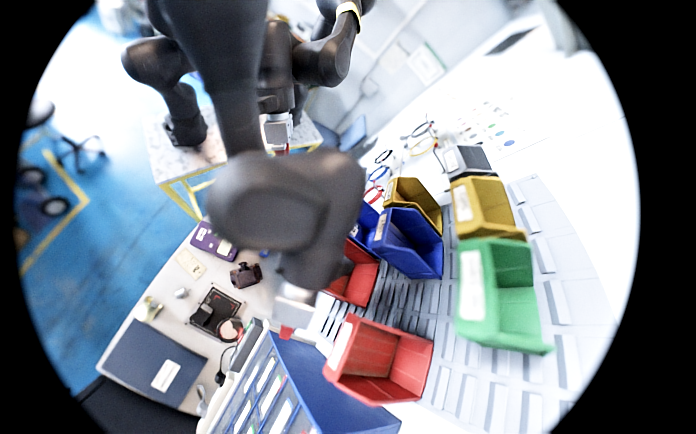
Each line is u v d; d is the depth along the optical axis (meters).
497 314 0.138
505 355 0.101
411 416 0.128
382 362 0.203
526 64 0.266
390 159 0.903
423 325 0.226
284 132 0.314
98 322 0.473
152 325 0.291
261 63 0.204
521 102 0.255
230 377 0.273
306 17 1.053
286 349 0.280
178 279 0.383
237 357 0.296
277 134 0.316
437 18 0.705
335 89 1.655
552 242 0.120
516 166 0.223
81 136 0.601
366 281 0.421
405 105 1.467
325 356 0.343
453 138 0.480
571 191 0.114
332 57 0.210
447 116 0.605
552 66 0.173
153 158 0.396
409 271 0.285
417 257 0.224
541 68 0.208
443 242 0.304
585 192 0.094
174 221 1.017
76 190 0.558
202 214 1.167
